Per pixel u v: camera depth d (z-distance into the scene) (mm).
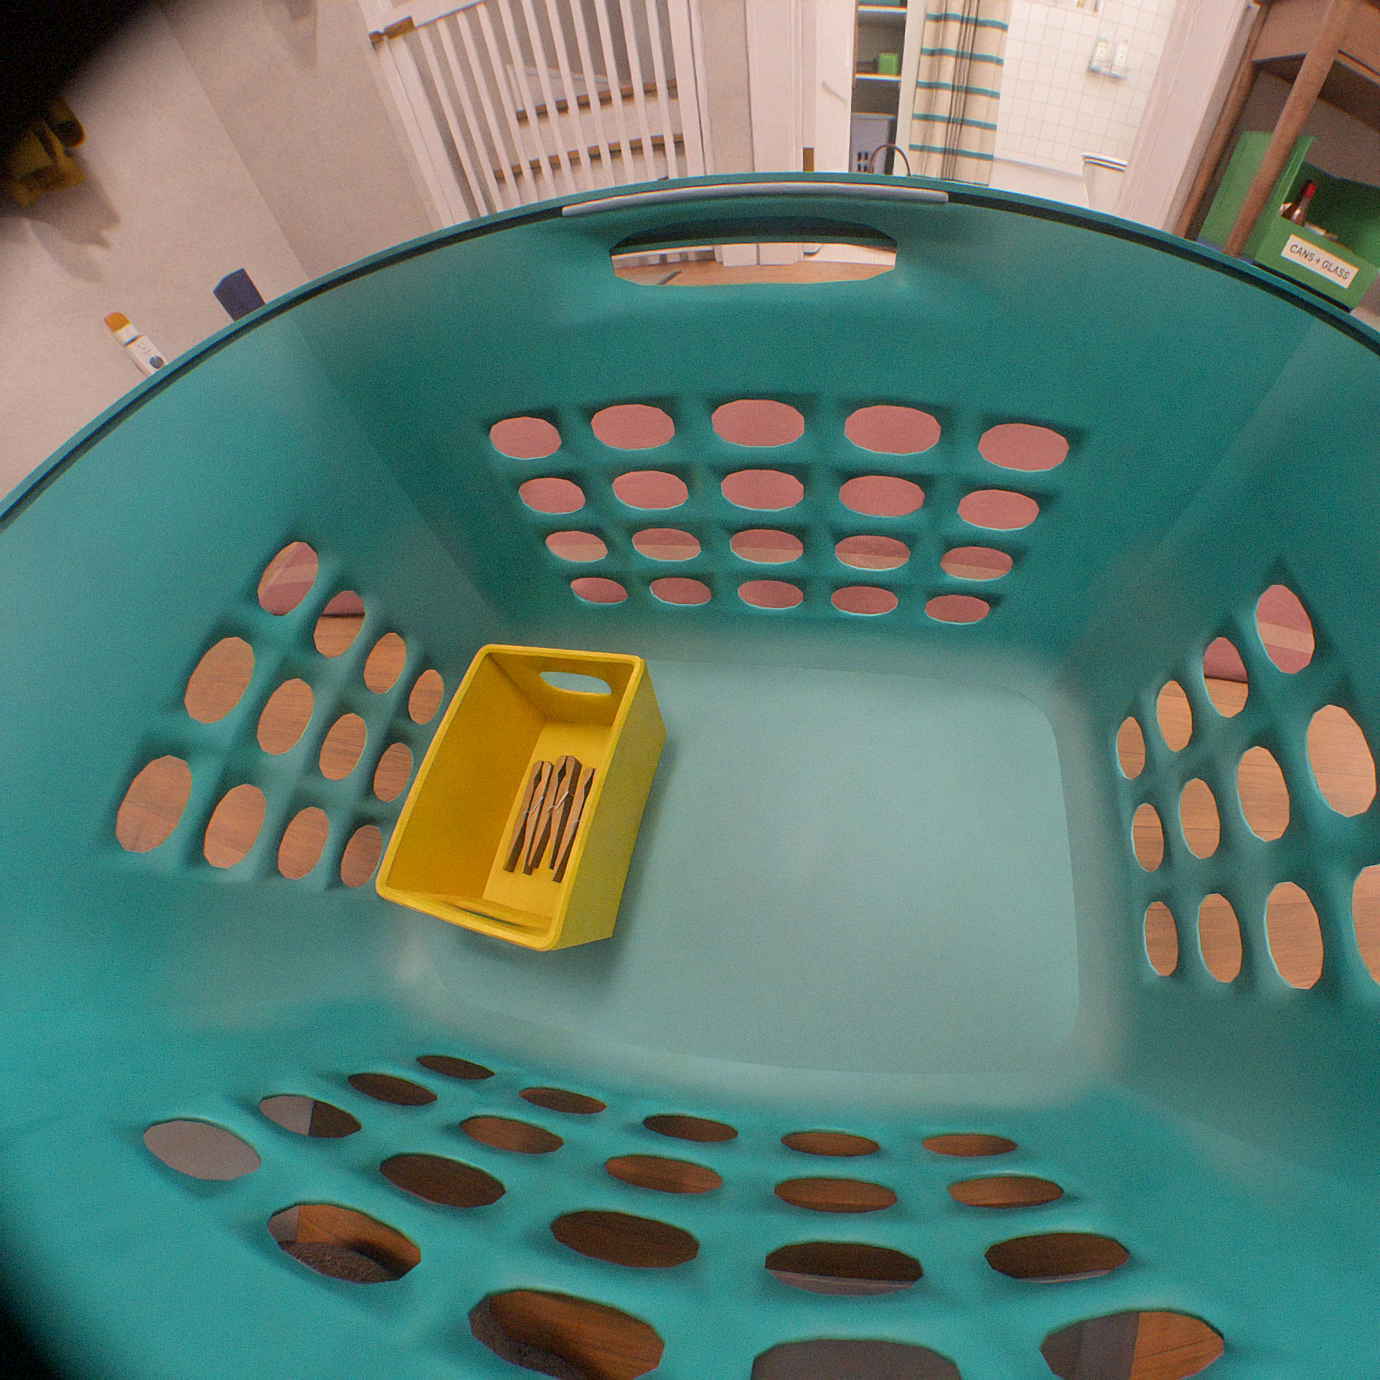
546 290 136
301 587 365
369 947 193
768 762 290
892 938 245
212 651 334
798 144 705
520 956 229
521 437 485
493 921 181
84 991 60
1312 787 131
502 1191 170
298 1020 133
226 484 113
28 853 52
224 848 239
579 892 191
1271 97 390
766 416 490
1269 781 297
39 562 53
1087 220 114
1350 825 114
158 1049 73
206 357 93
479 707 235
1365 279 486
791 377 174
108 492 70
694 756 291
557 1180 104
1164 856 202
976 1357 57
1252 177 476
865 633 304
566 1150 121
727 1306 70
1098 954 234
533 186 736
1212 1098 134
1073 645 284
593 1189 105
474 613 272
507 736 259
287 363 121
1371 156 395
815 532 242
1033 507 422
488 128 720
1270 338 122
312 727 170
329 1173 70
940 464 204
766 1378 133
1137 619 239
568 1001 221
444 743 211
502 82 495
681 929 243
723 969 234
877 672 322
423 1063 197
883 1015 226
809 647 319
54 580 58
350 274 117
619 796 229
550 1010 217
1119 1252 163
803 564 261
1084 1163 132
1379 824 104
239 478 118
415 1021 186
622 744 223
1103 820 255
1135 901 216
